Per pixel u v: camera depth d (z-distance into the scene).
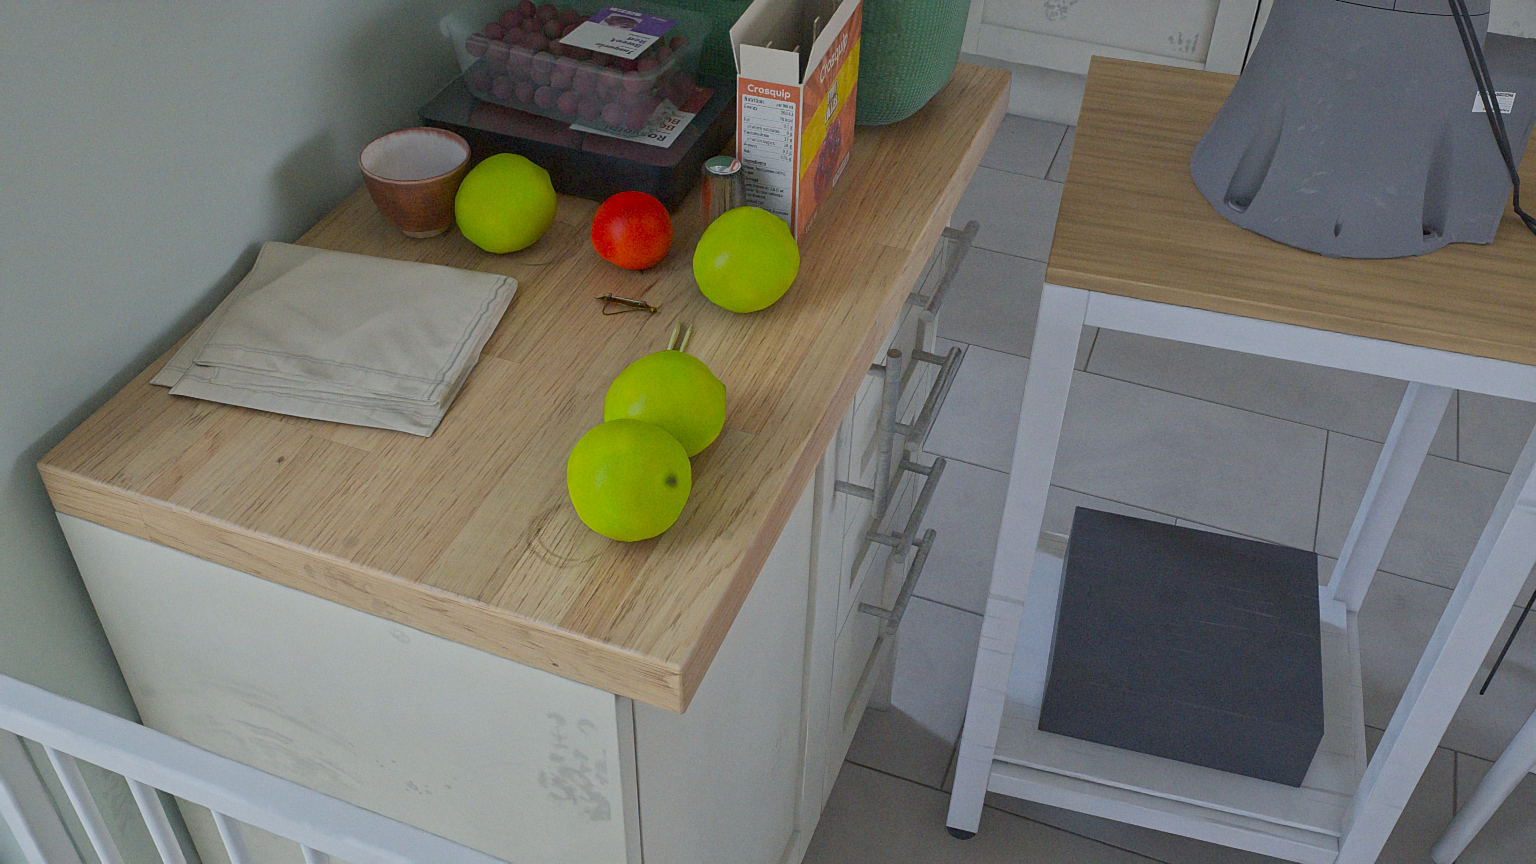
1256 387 2.377
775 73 0.932
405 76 1.131
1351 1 1.112
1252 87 1.208
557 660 0.761
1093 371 2.399
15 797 0.900
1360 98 1.133
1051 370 1.230
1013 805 1.730
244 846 0.839
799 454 0.856
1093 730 1.606
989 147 2.980
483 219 0.973
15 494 0.847
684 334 0.945
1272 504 2.156
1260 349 1.165
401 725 0.863
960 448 2.238
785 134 0.958
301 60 1.002
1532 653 1.938
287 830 0.776
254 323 0.928
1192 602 1.655
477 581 0.769
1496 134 1.129
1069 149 2.983
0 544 0.846
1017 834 1.699
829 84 1.002
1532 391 1.123
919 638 1.934
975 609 1.976
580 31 1.044
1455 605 1.299
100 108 0.835
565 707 0.786
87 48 0.814
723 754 1.066
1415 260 1.190
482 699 0.812
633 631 0.744
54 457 0.836
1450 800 1.750
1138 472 2.205
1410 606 2.000
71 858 0.967
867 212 1.068
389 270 0.975
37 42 0.779
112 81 0.838
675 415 0.802
